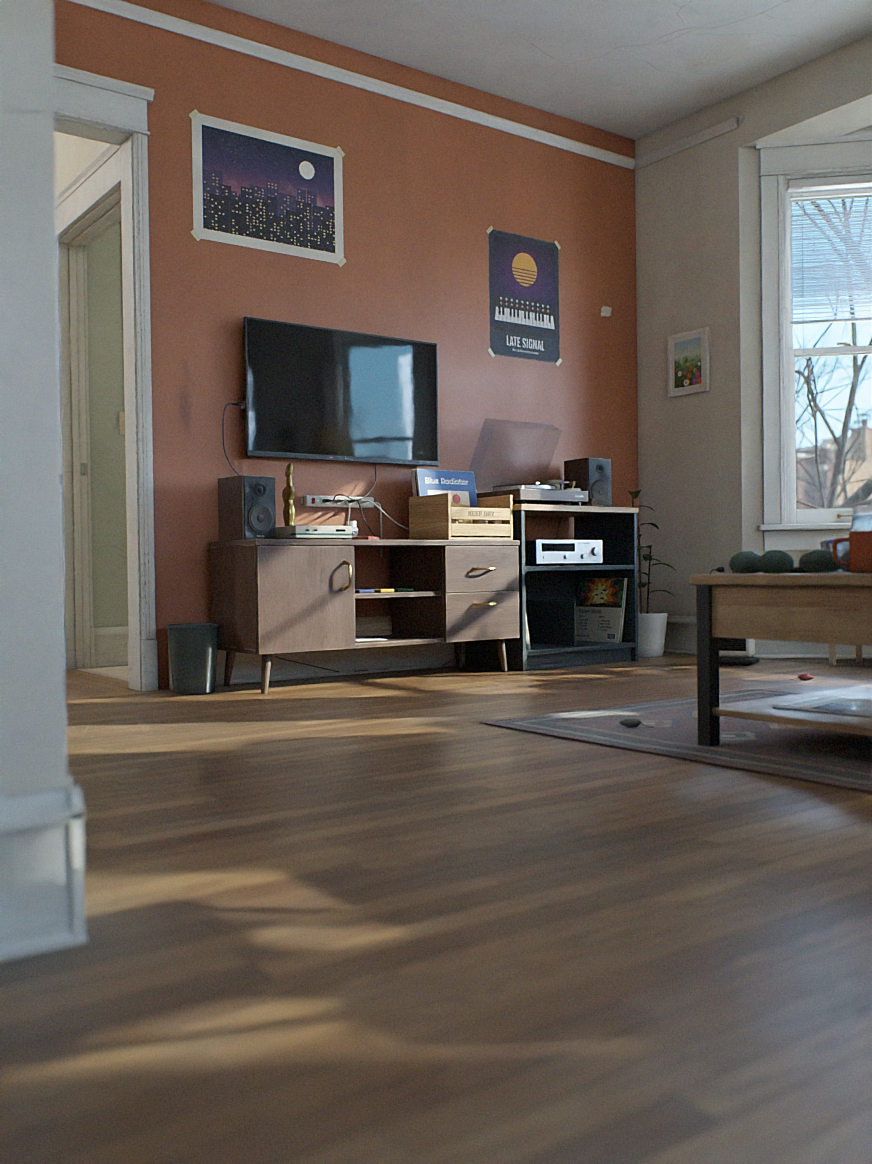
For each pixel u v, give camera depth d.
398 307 4.834
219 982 1.204
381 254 4.779
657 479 5.653
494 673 4.631
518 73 4.944
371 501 4.711
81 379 5.095
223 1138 0.873
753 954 1.268
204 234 4.275
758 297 5.188
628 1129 0.879
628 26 4.526
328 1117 0.905
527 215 5.288
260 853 1.748
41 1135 0.882
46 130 1.325
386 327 4.796
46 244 1.325
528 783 2.281
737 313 5.215
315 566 4.072
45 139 1.324
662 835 1.829
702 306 5.389
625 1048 1.026
